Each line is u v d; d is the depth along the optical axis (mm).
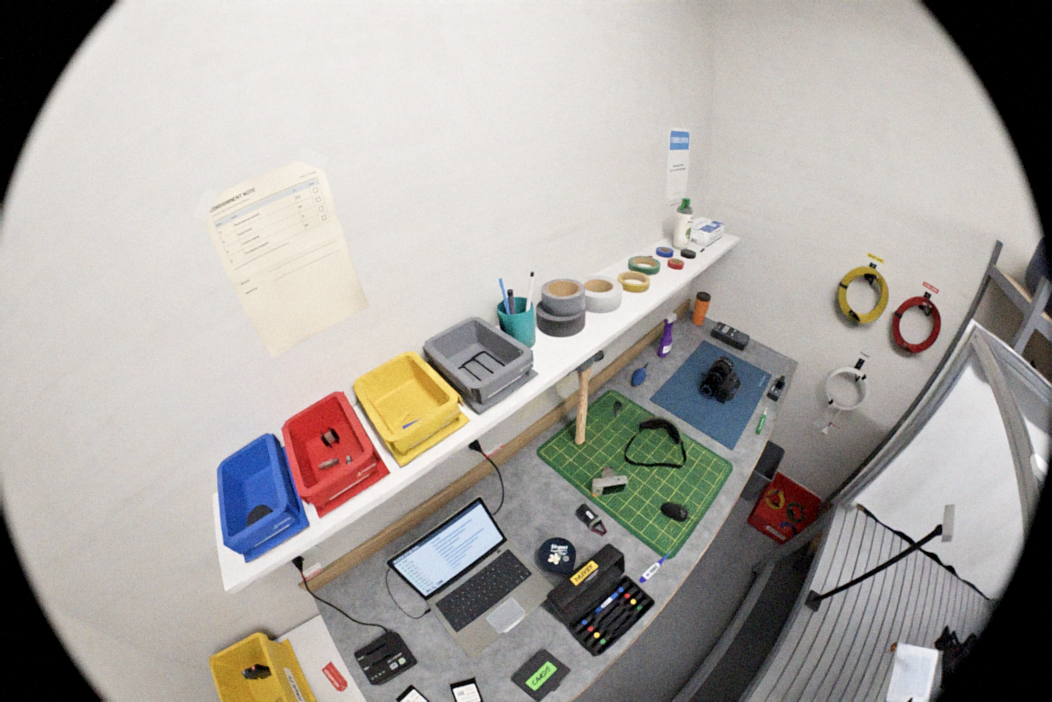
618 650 626
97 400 258
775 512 1564
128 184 208
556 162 720
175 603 433
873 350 982
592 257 982
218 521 431
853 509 774
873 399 1043
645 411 1245
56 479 184
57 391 187
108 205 195
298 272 469
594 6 525
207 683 479
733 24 752
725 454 1041
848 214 861
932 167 448
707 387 1216
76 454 227
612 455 1111
